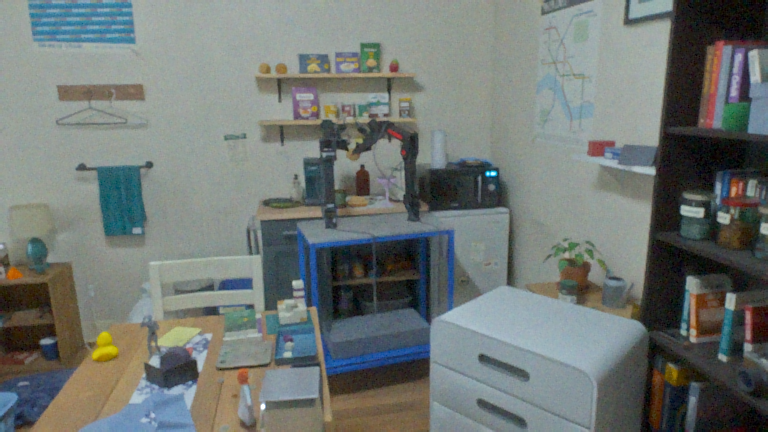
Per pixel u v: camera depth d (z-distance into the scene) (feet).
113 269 10.956
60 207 10.493
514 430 4.725
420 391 9.013
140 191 10.404
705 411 5.023
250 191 11.141
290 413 3.740
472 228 10.267
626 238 7.297
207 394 4.671
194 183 10.885
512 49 10.550
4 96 9.875
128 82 10.227
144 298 10.576
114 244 10.849
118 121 10.347
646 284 5.279
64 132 10.206
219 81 10.541
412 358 8.897
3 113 9.934
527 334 4.745
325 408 4.431
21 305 10.577
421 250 9.948
